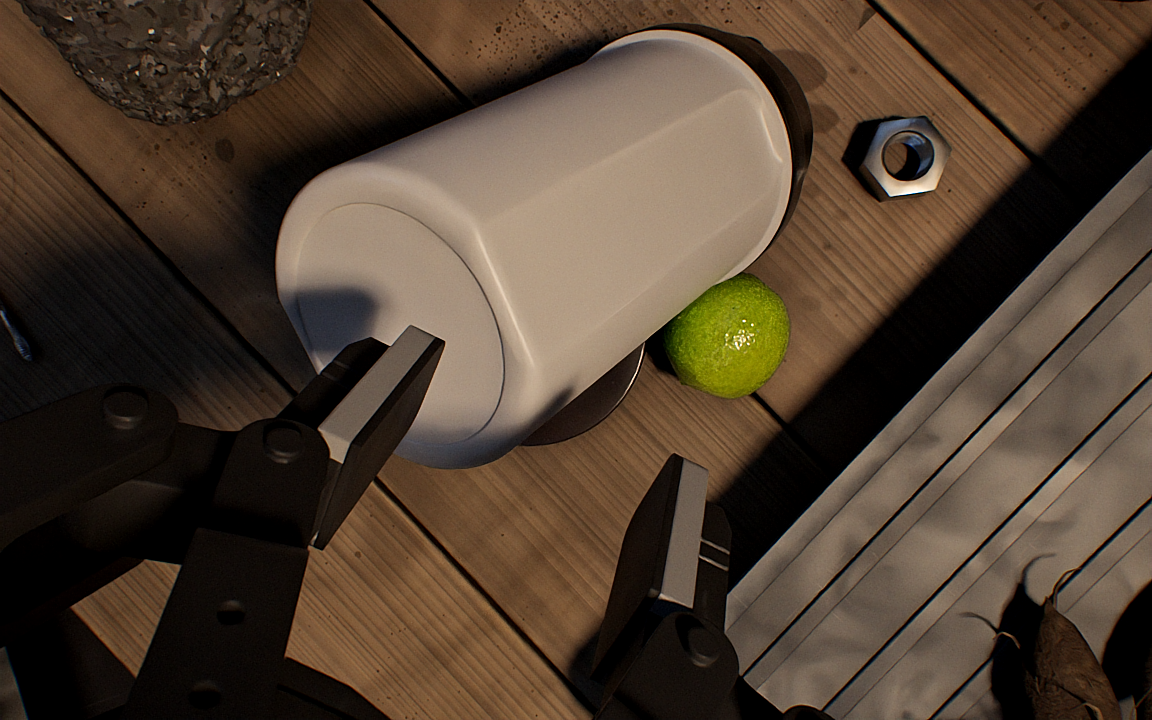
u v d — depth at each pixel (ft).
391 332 0.651
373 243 0.619
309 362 1.272
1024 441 1.163
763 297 1.068
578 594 1.241
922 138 1.126
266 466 0.354
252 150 1.271
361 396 0.418
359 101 1.252
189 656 0.261
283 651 0.275
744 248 0.940
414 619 1.266
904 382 1.184
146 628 1.310
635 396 1.224
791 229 1.193
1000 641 1.174
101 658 3.264
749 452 1.210
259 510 0.335
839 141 1.183
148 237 1.294
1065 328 1.153
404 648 1.269
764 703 0.385
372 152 0.630
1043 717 1.083
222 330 1.283
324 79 1.256
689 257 0.783
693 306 1.074
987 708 1.179
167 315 1.291
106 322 1.301
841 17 1.177
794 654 1.203
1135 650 1.152
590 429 1.232
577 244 0.649
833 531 1.192
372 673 1.275
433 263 0.598
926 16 1.166
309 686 0.294
